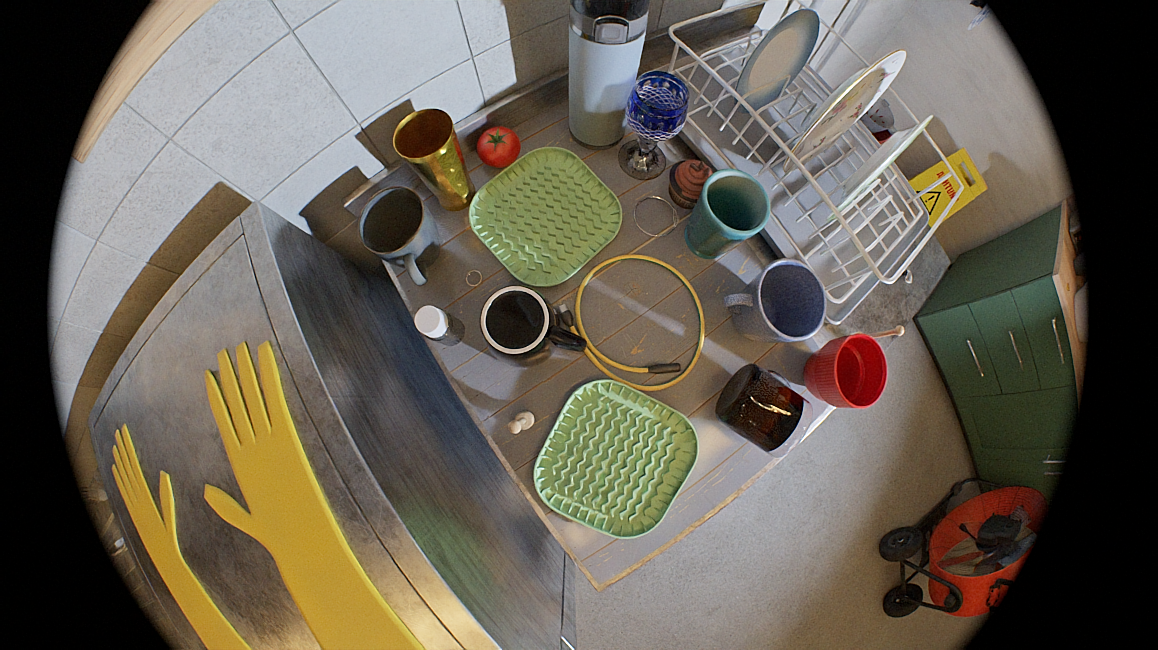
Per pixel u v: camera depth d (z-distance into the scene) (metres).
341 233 0.514
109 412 0.240
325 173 0.400
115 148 0.161
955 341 1.114
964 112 0.953
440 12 0.308
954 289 1.161
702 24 0.523
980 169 1.022
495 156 0.483
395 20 0.287
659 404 0.451
